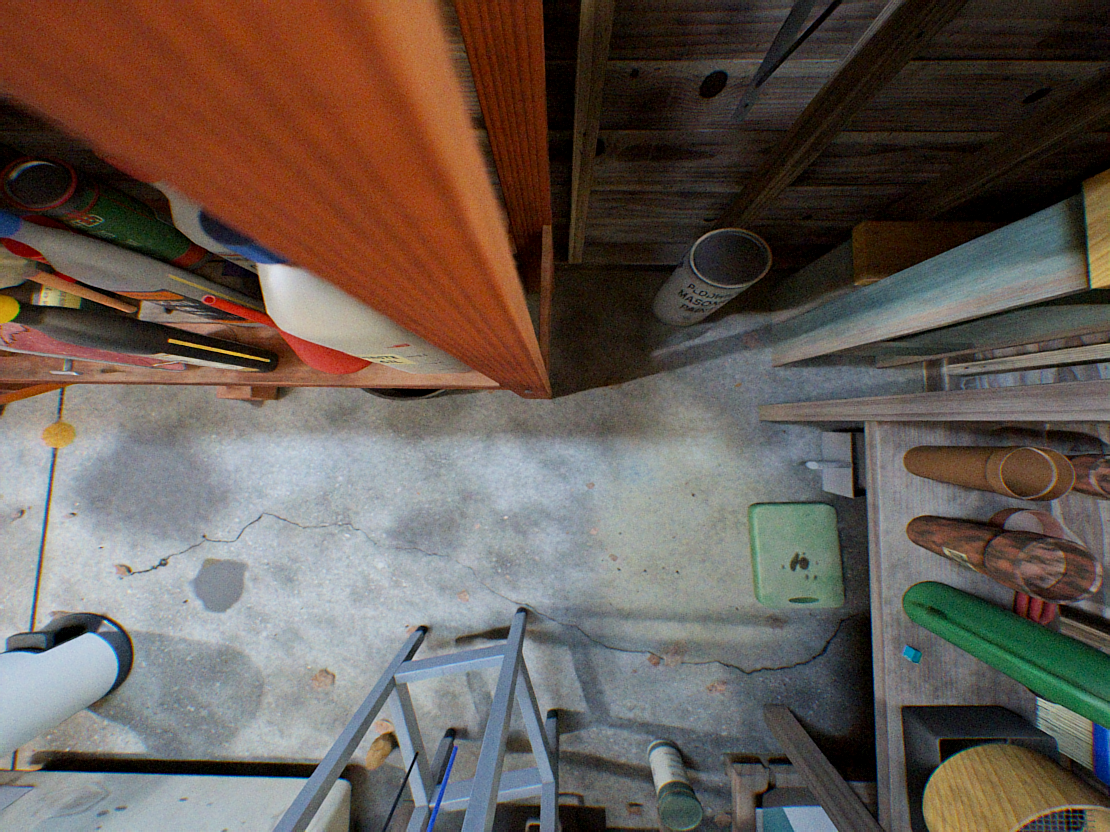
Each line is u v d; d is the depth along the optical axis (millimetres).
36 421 716
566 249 684
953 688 462
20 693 551
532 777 542
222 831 538
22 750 670
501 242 108
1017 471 410
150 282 304
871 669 666
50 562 695
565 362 714
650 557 685
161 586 690
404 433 707
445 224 75
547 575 684
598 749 660
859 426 699
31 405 718
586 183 453
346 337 239
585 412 706
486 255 90
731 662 669
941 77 352
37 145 460
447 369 389
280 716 670
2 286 439
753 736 659
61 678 592
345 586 686
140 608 687
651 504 692
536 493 696
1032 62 336
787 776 606
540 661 672
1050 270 306
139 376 438
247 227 77
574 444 702
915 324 422
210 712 671
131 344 288
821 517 658
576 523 691
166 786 602
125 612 687
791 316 652
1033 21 304
